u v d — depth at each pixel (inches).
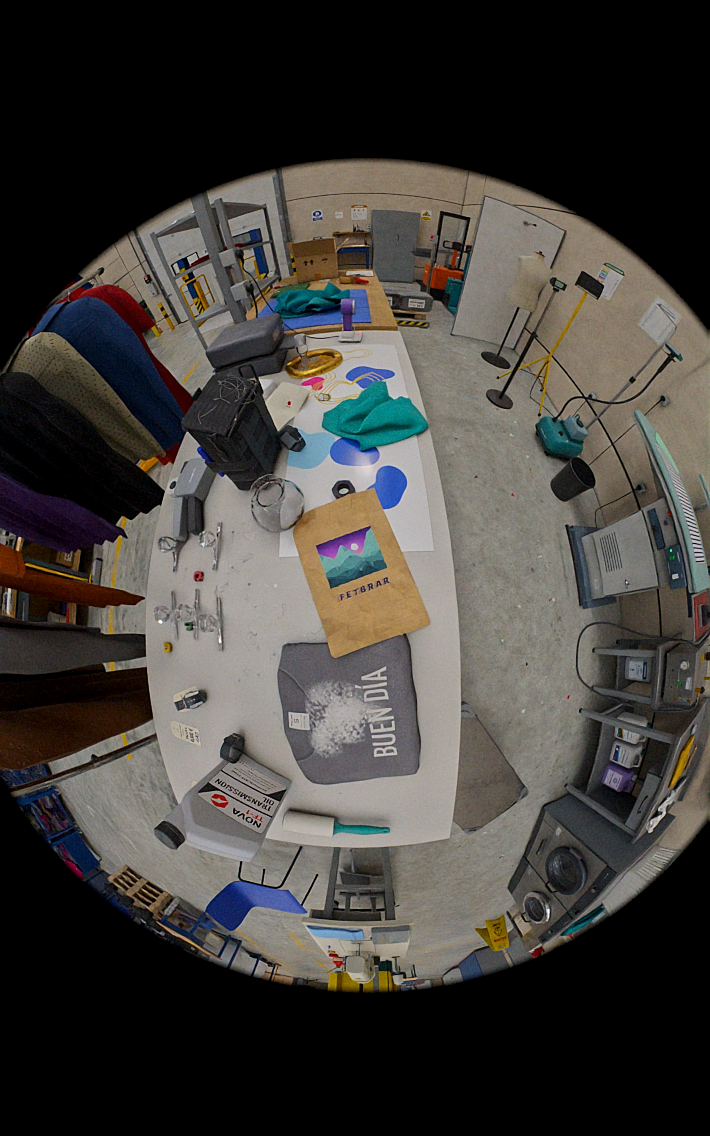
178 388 20.69
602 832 16.45
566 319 36.21
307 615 16.60
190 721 14.71
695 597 16.84
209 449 12.40
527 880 23.19
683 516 18.74
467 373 68.63
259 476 16.59
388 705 14.31
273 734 14.83
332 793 13.86
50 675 10.27
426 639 16.30
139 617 50.63
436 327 77.77
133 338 7.86
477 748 33.36
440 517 18.05
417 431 19.03
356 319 25.05
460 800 31.01
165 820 5.10
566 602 51.95
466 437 61.27
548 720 45.86
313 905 29.29
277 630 16.38
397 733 13.84
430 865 36.17
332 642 15.41
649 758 23.84
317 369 20.88
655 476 25.61
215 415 11.04
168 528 17.98
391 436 19.19
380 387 20.79
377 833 11.94
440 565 17.32
